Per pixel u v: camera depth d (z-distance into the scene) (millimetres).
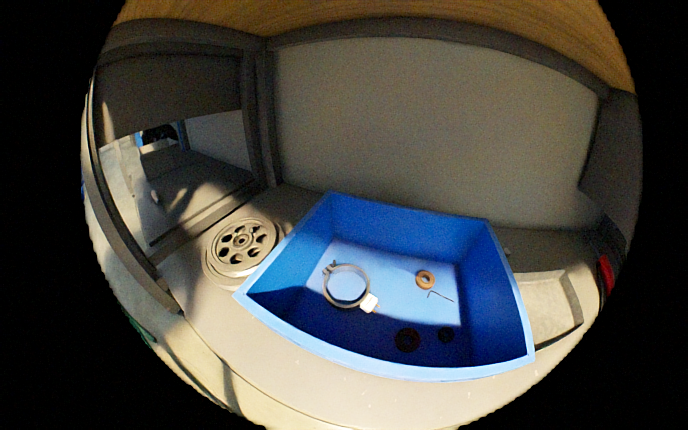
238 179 700
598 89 168
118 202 398
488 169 465
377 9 312
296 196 629
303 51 517
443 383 106
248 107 592
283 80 582
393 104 497
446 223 320
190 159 859
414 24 335
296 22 376
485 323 158
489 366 60
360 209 375
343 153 613
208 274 237
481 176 481
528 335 71
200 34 248
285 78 577
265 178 757
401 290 295
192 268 249
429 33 333
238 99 576
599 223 288
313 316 231
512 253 355
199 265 266
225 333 153
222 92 495
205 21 240
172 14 142
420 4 265
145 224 283
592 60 124
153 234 271
